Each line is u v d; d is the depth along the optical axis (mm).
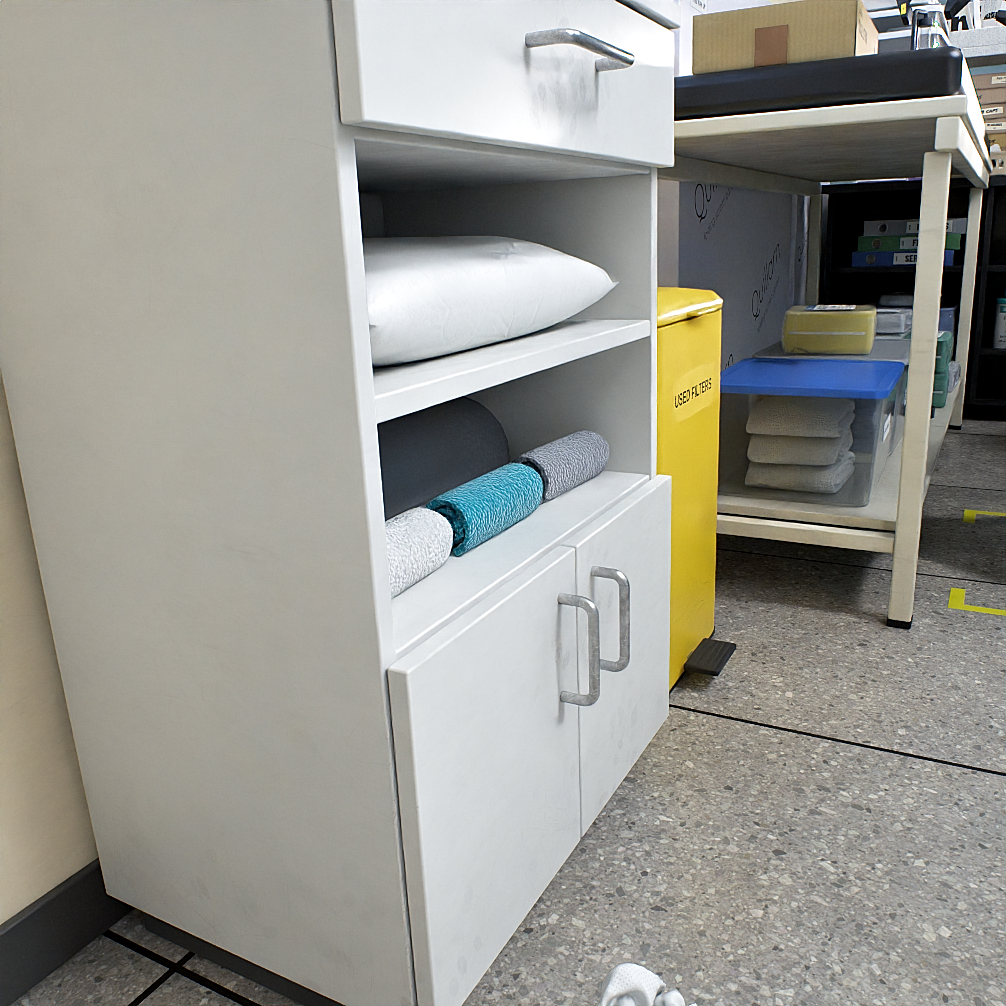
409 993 674
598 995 780
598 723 909
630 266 980
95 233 620
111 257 618
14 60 614
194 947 841
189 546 658
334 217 520
